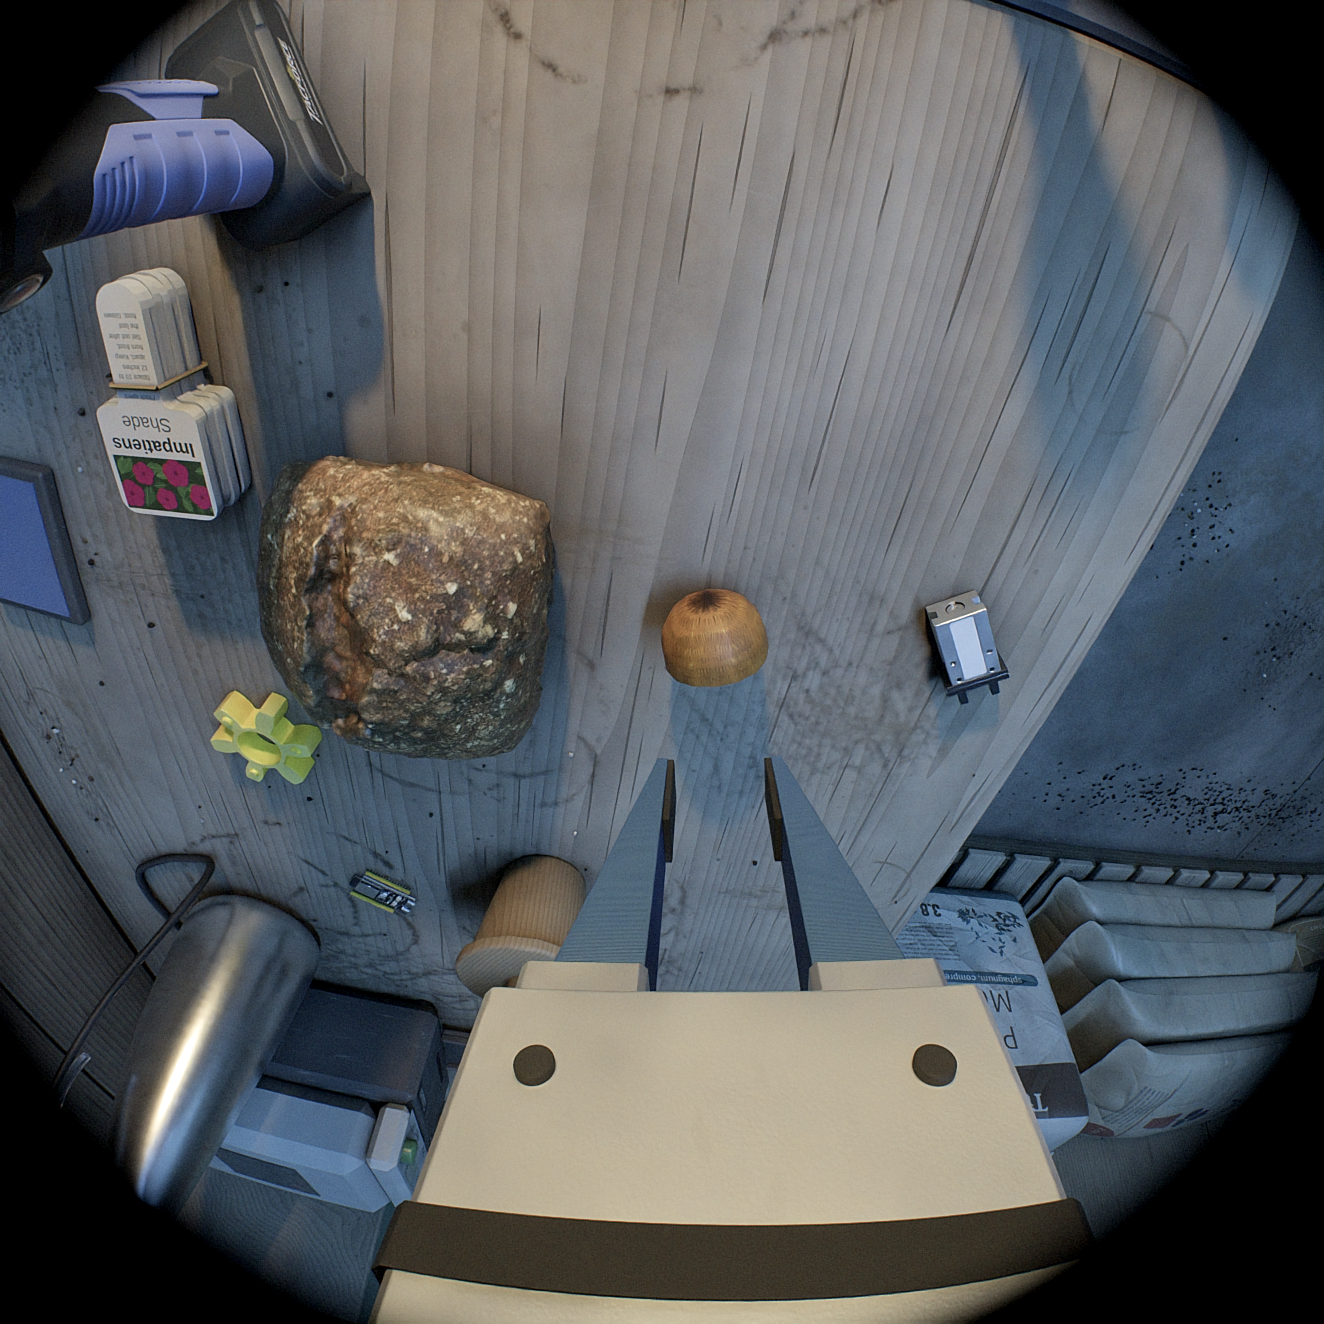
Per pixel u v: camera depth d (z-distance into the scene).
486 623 0.296
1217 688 1.427
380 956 0.622
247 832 0.522
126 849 0.561
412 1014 0.647
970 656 0.349
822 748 0.420
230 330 0.294
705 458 0.317
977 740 0.408
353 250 0.273
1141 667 1.408
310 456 0.329
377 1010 0.644
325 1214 0.707
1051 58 0.213
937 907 1.654
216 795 0.497
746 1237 0.066
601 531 0.343
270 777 0.478
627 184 0.254
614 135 0.244
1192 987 1.423
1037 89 0.221
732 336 0.285
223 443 0.303
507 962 0.435
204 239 0.271
